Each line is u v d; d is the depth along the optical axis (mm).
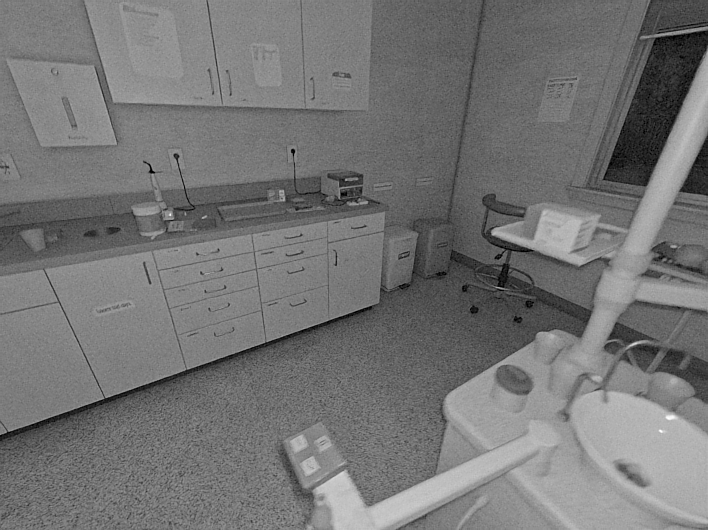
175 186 1789
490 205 2086
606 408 632
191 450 1373
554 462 618
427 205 2976
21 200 1470
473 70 2631
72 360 1351
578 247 714
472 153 2813
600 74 1928
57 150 1471
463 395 763
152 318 1465
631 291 753
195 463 1323
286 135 2015
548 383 783
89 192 1593
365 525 403
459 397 758
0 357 1212
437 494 489
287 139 2028
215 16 1351
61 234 1343
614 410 631
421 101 2480
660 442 586
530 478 590
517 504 643
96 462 1319
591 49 1939
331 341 2054
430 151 2734
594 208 2109
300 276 1828
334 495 434
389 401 1630
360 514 414
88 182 1576
